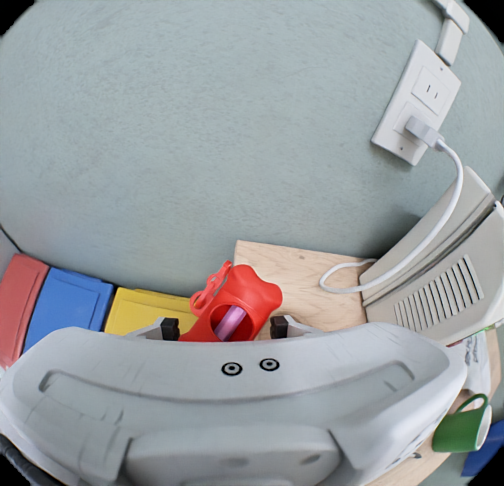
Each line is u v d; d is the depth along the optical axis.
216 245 0.293
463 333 0.077
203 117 0.142
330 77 0.106
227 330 0.131
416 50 0.057
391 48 0.069
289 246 0.287
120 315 0.348
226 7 0.064
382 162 0.161
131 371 0.053
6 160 0.121
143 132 0.149
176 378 0.055
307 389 0.052
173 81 0.113
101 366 0.051
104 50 0.074
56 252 0.354
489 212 0.067
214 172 0.190
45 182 0.179
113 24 0.056
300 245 0.283
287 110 0.135
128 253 0.327
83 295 0.346
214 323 0.144
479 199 0.077
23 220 0.248
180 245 0.297
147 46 0.084
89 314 0.326
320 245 0.281
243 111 0.138
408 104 0.099
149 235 0.279
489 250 0.066
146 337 0.098
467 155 0.116
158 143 0.161
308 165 0.177
